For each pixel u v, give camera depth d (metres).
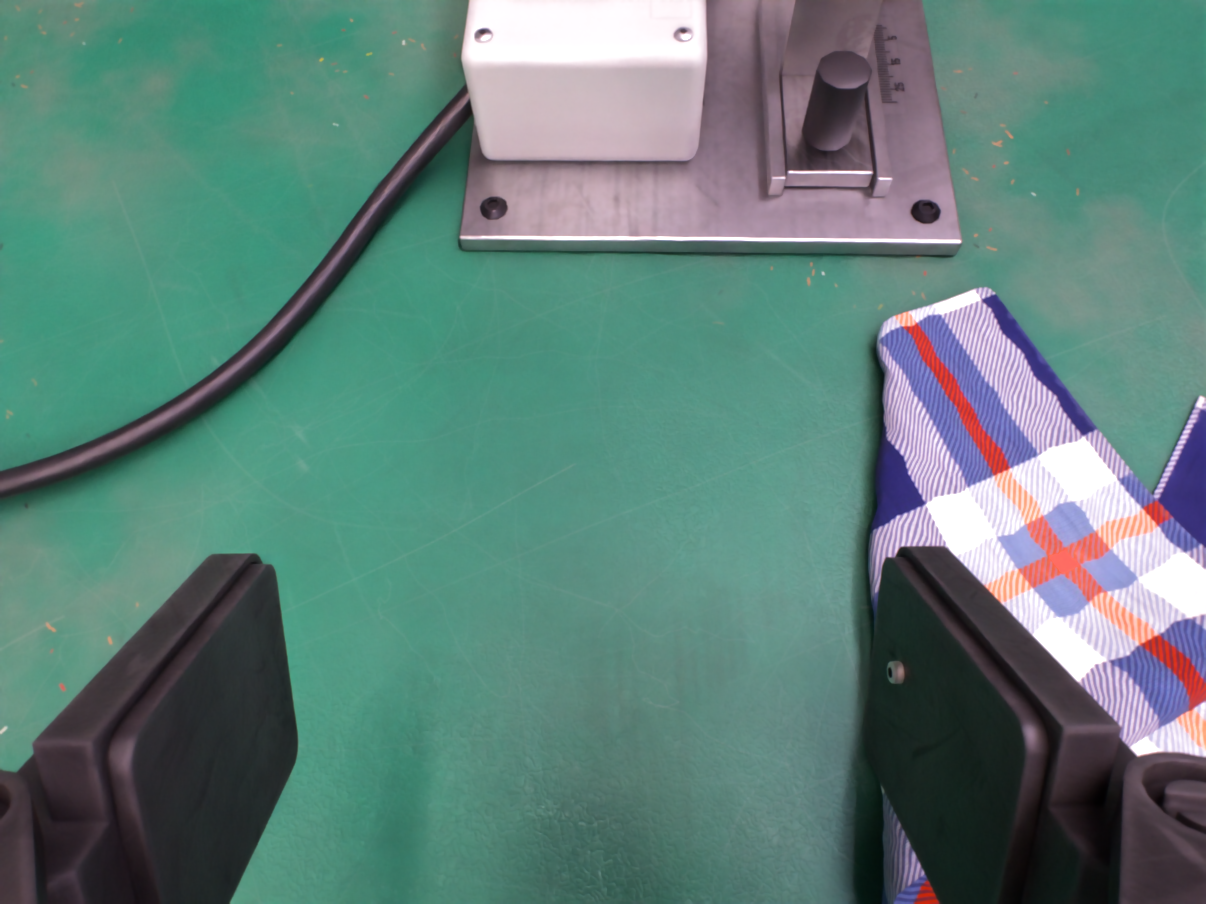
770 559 0.200
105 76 0.273
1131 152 0.244
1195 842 0.063
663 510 0.206
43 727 0.191
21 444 0.220
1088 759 0.073
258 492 0.212
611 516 0.206
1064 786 0.073
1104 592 0.189
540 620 0.197
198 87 0.269
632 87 0.215
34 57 0.278
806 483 0.207
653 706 0.188
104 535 0.209
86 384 0.227
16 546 0.209
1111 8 0.267
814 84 0.219
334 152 0.256
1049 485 0.202
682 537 0.203
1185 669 0.172
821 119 0.224
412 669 0.193
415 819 0.180
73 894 0.068
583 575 0.200
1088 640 0.181
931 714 0.094
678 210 0.234
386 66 0.269
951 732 0.089
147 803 0.075
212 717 0.089
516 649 0.194
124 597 0.203
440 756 0.185
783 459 0.210
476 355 0.225
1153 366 0.216
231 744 0.094
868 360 0.220
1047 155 0.245
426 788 0.183
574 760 0.184
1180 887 0.059
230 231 0.245
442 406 0.220
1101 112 0.250
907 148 0.240
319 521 0.208
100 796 0.072
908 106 0.246
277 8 0.282
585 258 0.237
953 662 0.088
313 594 0.201
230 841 0.093
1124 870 0.060
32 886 0.059
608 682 0.190
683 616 0.196
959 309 0.223
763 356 0.222
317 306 0.231
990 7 0.269
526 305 0.231
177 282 0.239
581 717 0.188
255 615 0.101
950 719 0.089
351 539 0.206
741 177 0.238
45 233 0.248
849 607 0.195
